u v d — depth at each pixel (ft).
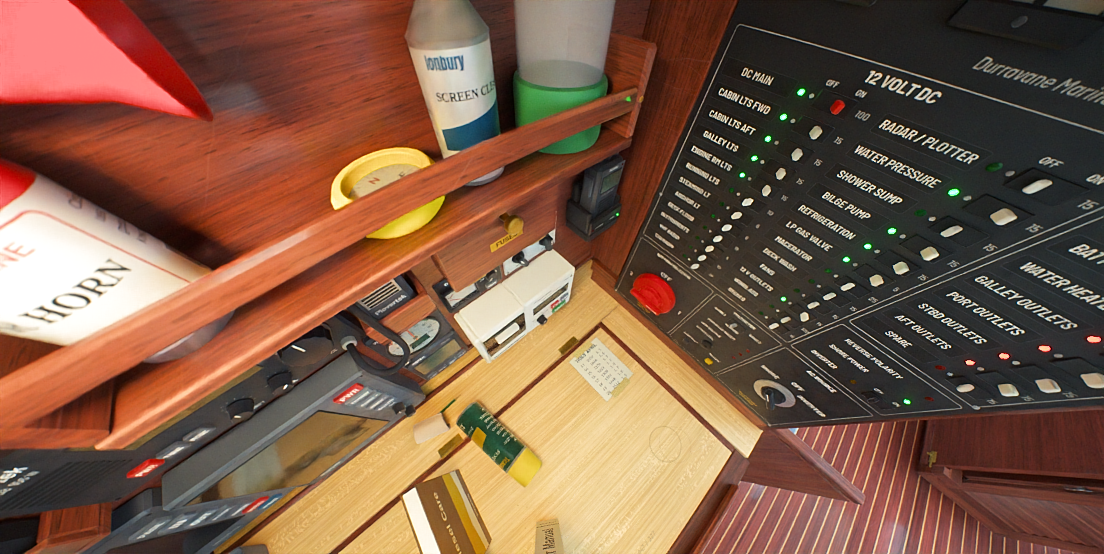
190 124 0.414
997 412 0.794
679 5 0.878
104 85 0.239
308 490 1.587
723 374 1.852
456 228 0.635
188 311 0.343
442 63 0.460
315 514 1.552
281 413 0.927
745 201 1.072
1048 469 2.457
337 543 1.479
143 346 0.327
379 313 0.919
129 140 0.376
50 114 0.311
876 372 1.036
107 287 0.322
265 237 0.615
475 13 0.451
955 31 0.508
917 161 0.659
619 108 0.733
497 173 0.723
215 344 0.459
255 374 0.747
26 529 0.538
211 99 0.413
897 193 0.724
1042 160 0.509
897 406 1.035
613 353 2.223
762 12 0.727
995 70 0.497
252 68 0.425
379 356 1.268
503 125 0.895
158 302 0.321
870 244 0.839
